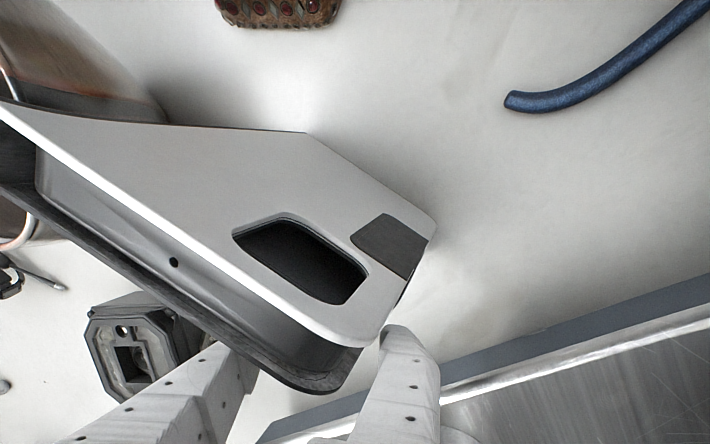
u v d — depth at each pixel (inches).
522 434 7.02
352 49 7.92
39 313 13.43
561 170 7.79
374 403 3.13
